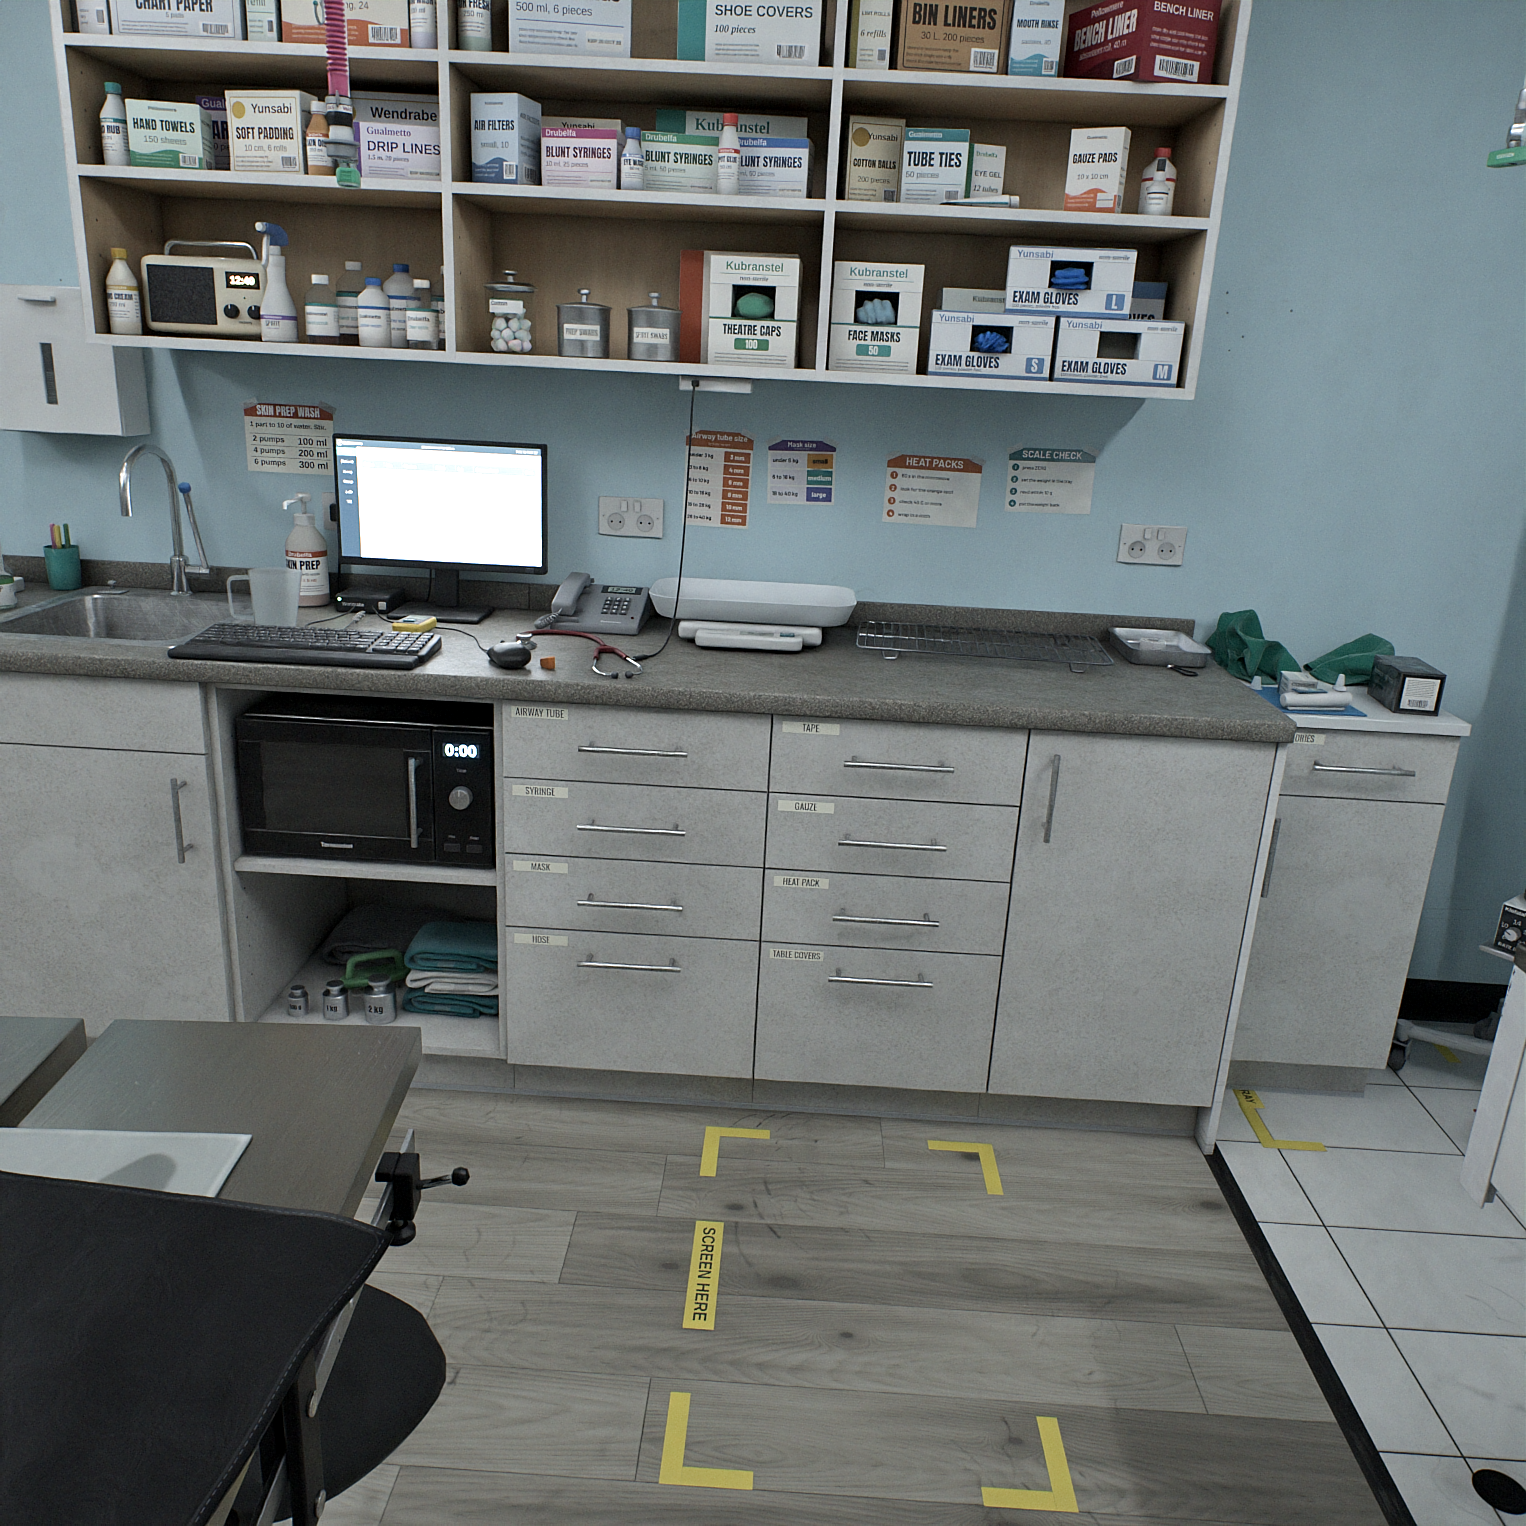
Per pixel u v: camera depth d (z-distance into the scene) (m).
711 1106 2.576
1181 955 2.367
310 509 2.805
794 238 2.591
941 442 2.711
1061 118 2.460
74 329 2.585
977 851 2.319
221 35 2.254
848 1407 1.847
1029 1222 2.272
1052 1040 2.431
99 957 2.453
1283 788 2.456
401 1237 1.143
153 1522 0.672
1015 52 2.231
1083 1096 2.466
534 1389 1.851
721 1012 2.439
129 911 2.420
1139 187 2.538
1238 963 2.369
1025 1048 2.439
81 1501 0.681
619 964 2.371
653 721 2.266
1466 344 2.612
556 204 2.404
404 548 2.699
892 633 2.659
